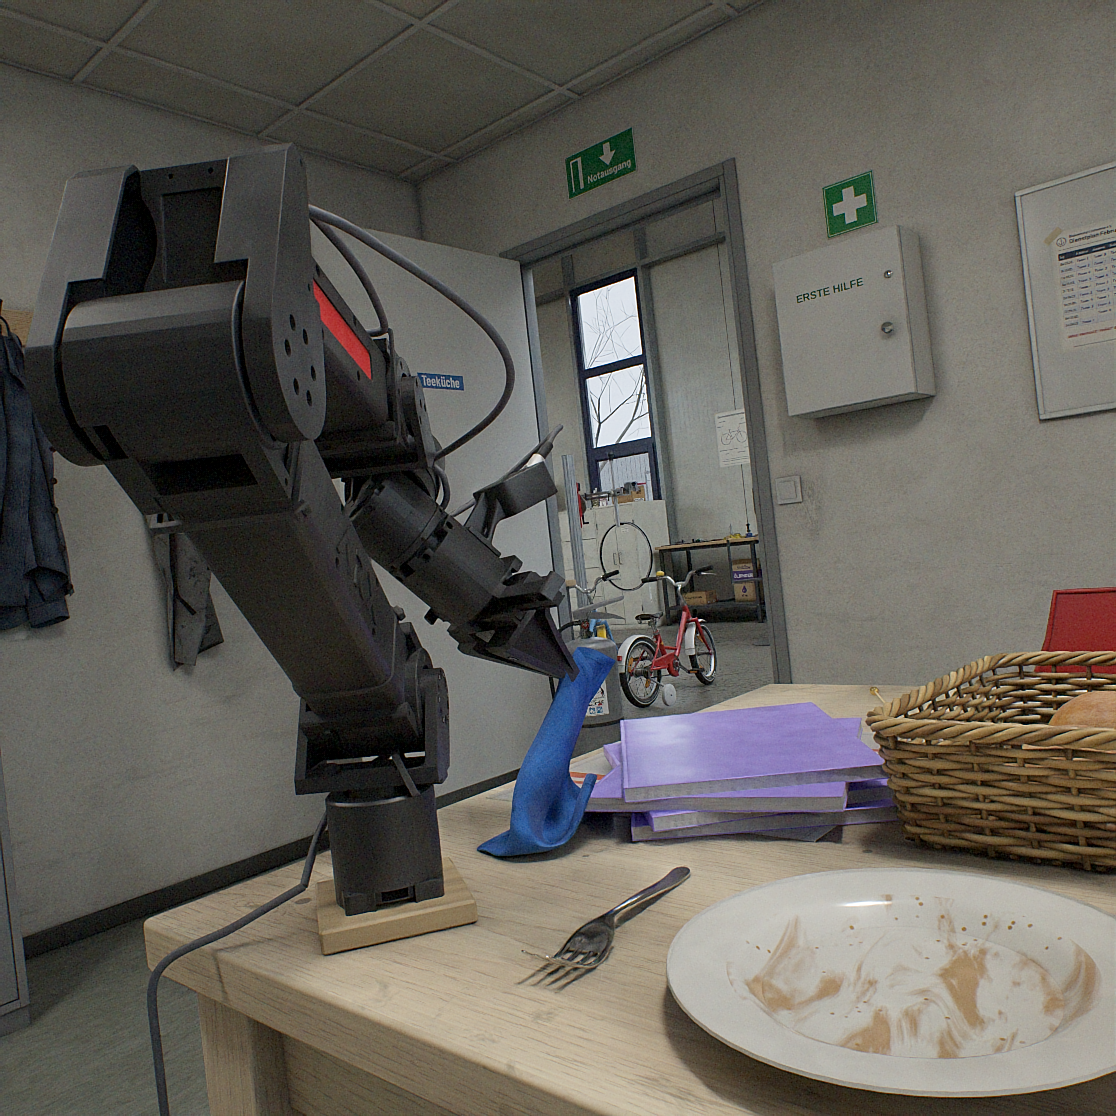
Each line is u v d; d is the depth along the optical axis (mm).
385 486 588
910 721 515
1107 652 664
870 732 833
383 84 2988
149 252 359
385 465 581
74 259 323
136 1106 1708
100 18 2481
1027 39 2295
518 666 663
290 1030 452
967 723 493
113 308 309
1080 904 398
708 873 533
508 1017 391
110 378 302
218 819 2931
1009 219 2353
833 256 2497
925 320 2485
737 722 760
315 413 339
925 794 518
